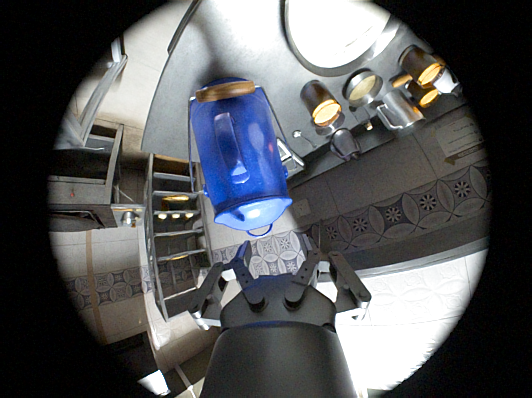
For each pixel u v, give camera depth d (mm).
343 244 612
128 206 764
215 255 1350
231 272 130
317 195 704
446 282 327
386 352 416
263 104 248
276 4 118
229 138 148
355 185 587
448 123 331
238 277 105
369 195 548
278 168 221
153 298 1078
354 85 253
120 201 1152
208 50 162
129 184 1273
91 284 718
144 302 1000
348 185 607
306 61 201
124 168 1266
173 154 366
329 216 661
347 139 451
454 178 334
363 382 438
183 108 247
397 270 278
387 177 501
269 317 74
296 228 777
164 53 545
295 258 774
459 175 321
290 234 801
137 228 1215
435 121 364
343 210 619
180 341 1056
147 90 702
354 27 148
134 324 844
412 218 437
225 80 215
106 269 863
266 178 195
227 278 130
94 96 317
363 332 504
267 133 225
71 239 699
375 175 533
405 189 456
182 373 757
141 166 1377
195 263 1573
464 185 310
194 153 395
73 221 558
